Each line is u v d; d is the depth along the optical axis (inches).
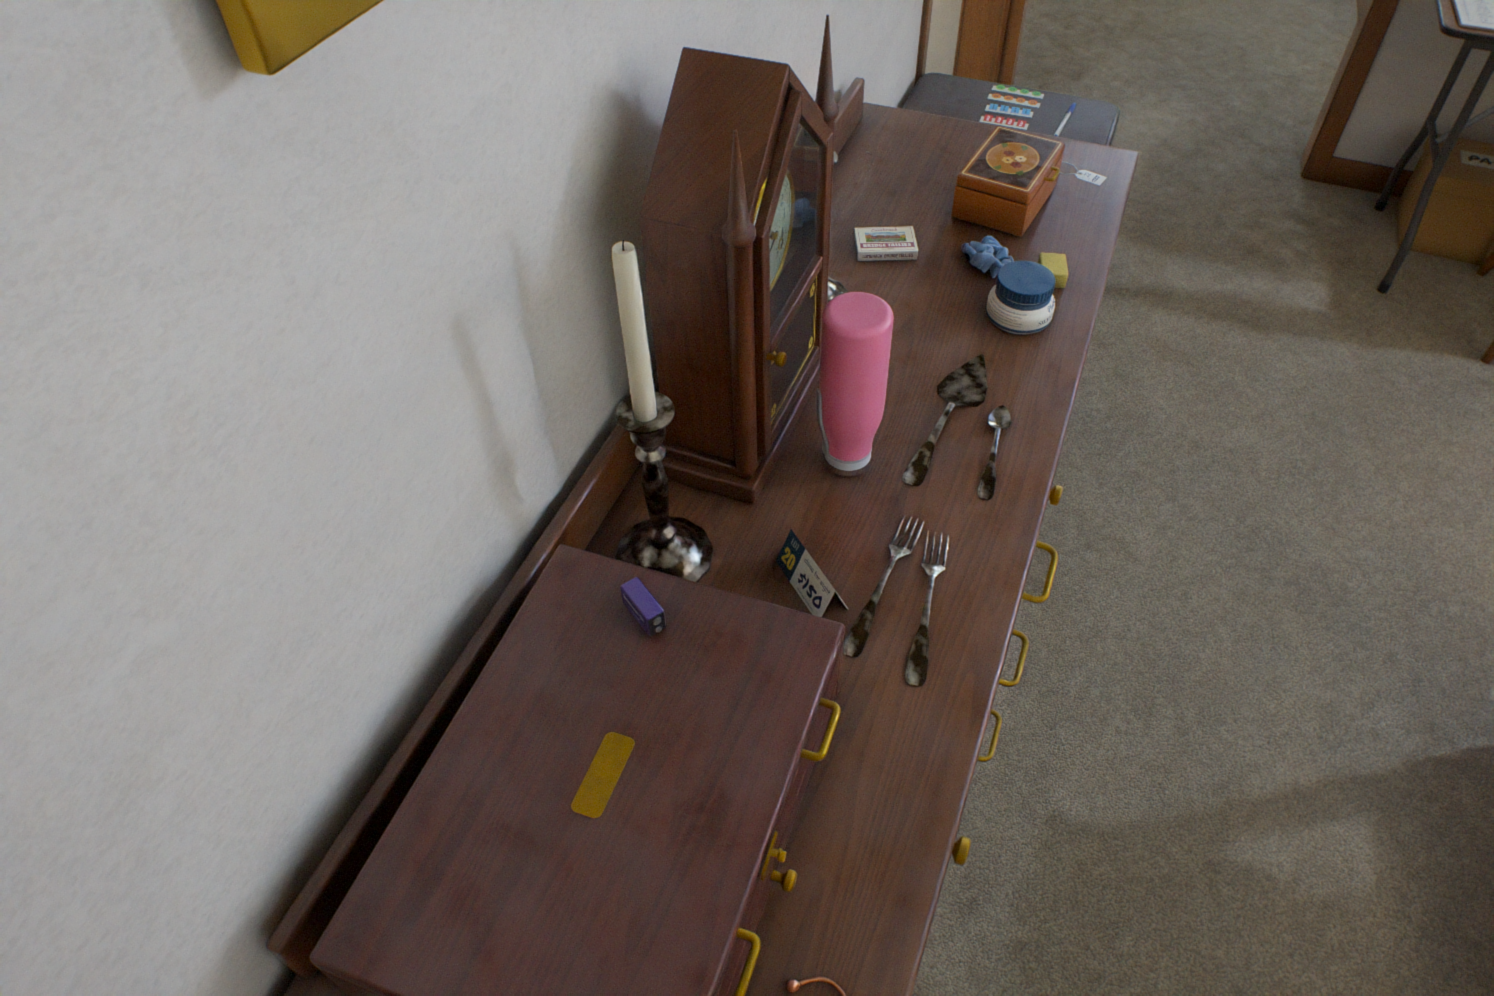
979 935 64.76
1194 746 73.20
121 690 23.25
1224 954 63.57
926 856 34.06
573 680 33.51
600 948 27.82
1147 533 86.28
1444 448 92.38
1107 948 63.98
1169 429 94.59
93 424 20.70
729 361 39.82
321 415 27.30
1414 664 77.27
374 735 34.04
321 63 23.86
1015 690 76.54
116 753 23.59
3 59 17.01
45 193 18.39
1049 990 62.38
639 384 34.90
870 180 61.73
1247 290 108.18
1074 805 70.38
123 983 25.72
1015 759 72.84
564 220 36.75
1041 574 83.70
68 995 24.02
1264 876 66.71
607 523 44.02
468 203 30.97
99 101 18.89
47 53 17.70
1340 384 98.27
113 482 21.55
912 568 42.12
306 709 30.12
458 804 30.68
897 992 31.22
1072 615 80.94
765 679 33.41
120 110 19.35
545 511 41.74
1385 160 117.94
